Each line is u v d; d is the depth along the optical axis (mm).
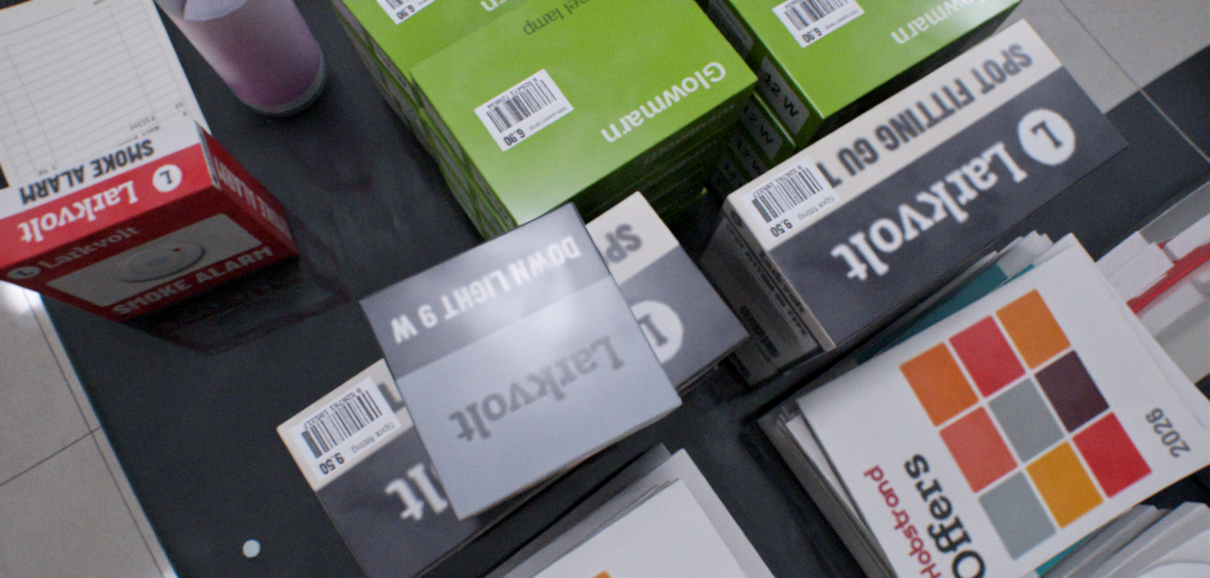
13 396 1505
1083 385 440
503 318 281
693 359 329
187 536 492
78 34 572
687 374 328
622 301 284
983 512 420
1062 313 451
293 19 493
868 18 381
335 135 567
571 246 289
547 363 277
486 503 264
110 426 509
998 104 365
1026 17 1797
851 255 343
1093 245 1651
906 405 434
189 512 496
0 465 1470
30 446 1481
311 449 315
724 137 421
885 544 414
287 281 538
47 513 1449
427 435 269
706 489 404
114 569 1427
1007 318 449
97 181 401
